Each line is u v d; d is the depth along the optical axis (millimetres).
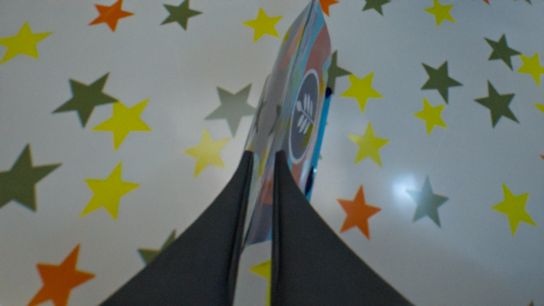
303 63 190
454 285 300
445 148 362
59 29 351
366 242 304
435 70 410
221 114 338
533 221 340
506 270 313
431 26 443
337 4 434
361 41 412
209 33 380
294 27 233
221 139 326
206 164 312
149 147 311
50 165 290
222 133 329
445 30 444
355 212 315
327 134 347
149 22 373
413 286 294
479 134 378
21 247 260
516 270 315
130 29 365
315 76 223
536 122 399
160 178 300
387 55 408
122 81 336
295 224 88
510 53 445
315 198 315
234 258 75
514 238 329
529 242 330
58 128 305
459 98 396
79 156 297
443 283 299
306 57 196
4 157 287
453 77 410
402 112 374
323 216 308
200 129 327
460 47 435
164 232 281
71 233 270
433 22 447
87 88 327
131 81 338
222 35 382
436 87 398
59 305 248
